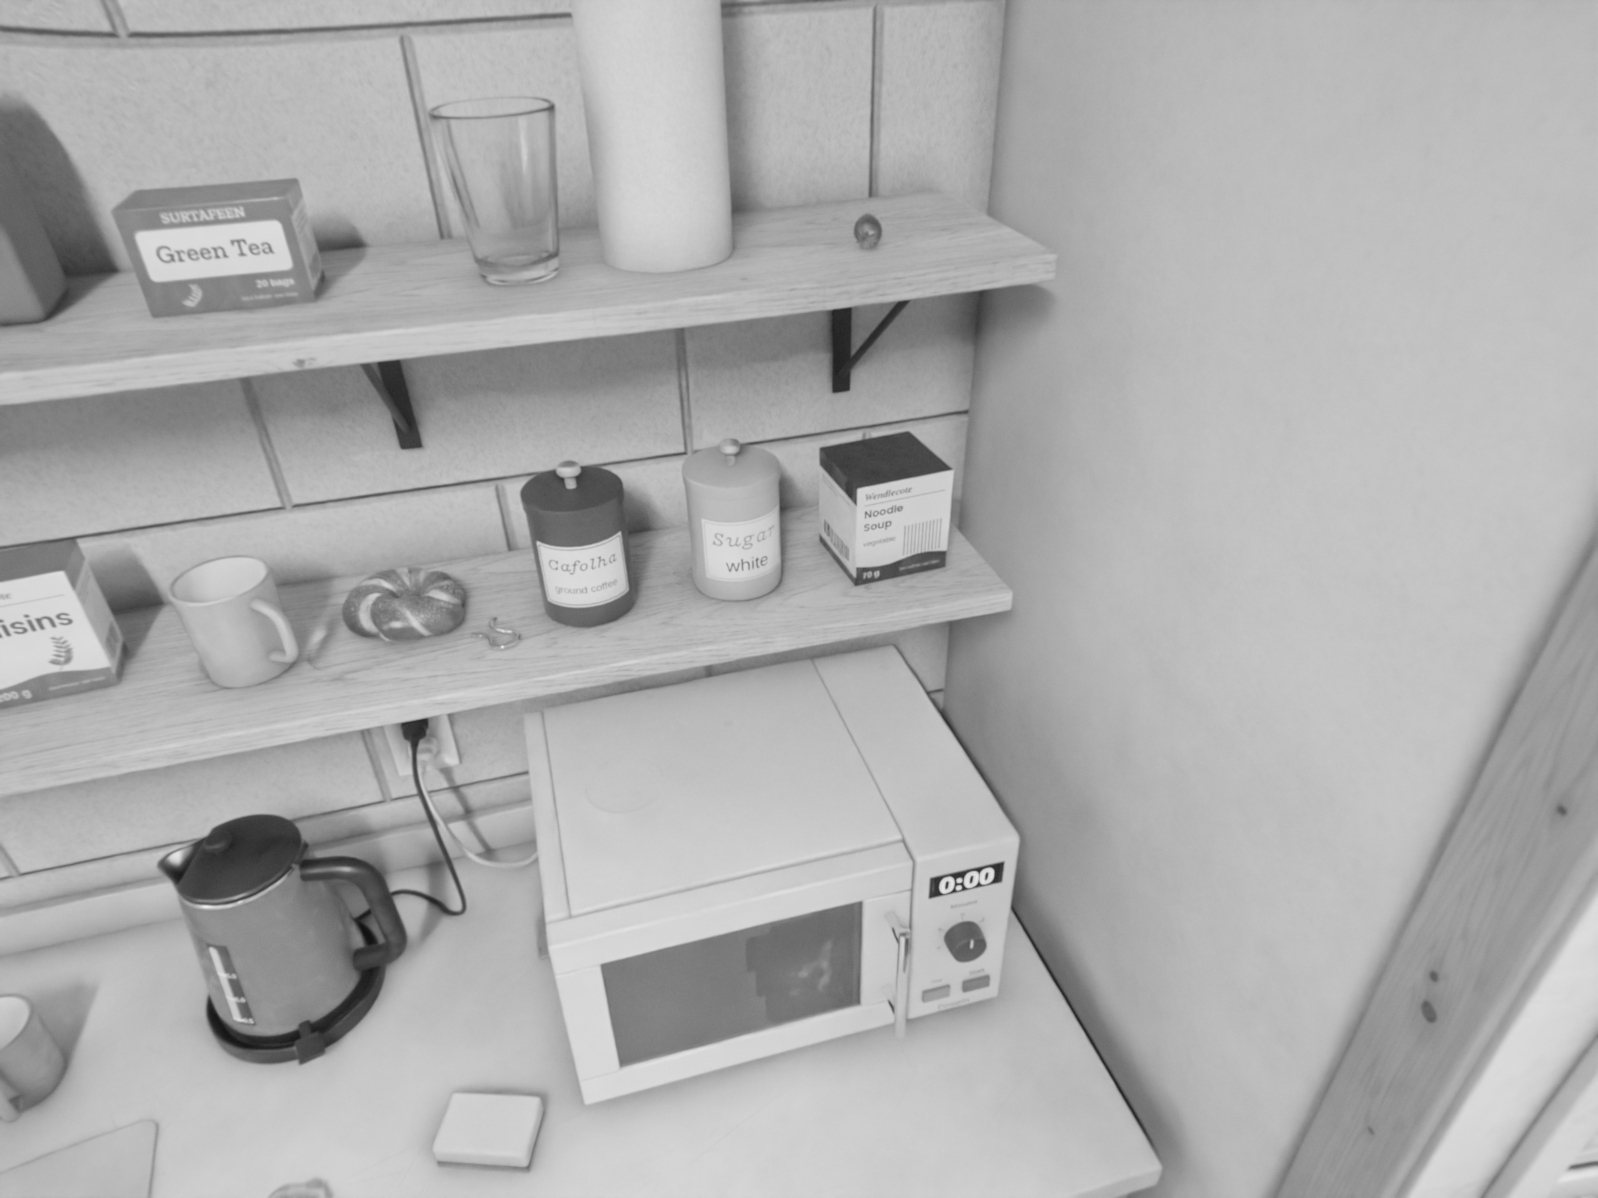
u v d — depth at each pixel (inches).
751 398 42.92
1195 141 28.74
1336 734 27.57
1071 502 38.66
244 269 30.11
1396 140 22.59
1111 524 36.28
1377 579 25.26
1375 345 24.06
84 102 32.02
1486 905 23.17
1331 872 28.73
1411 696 24.90
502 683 36.29
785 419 43.85
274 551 41.37
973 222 36.03
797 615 39.14
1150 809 37.25
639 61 29.13
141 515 39.26
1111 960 42.36
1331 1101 29.58
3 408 36.06
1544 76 19.66
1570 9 19.27
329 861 41.08
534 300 30.59
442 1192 38.57
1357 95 23.35
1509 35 20.16
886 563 40.49
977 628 49.26
